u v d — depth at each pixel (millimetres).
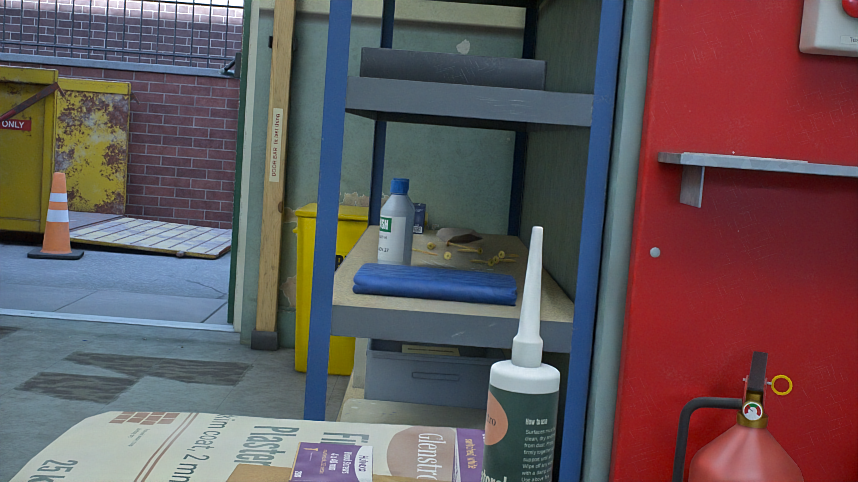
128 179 7348
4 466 2270
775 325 1570
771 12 1523
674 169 1547
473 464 862
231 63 3984
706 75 1532
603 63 1640
